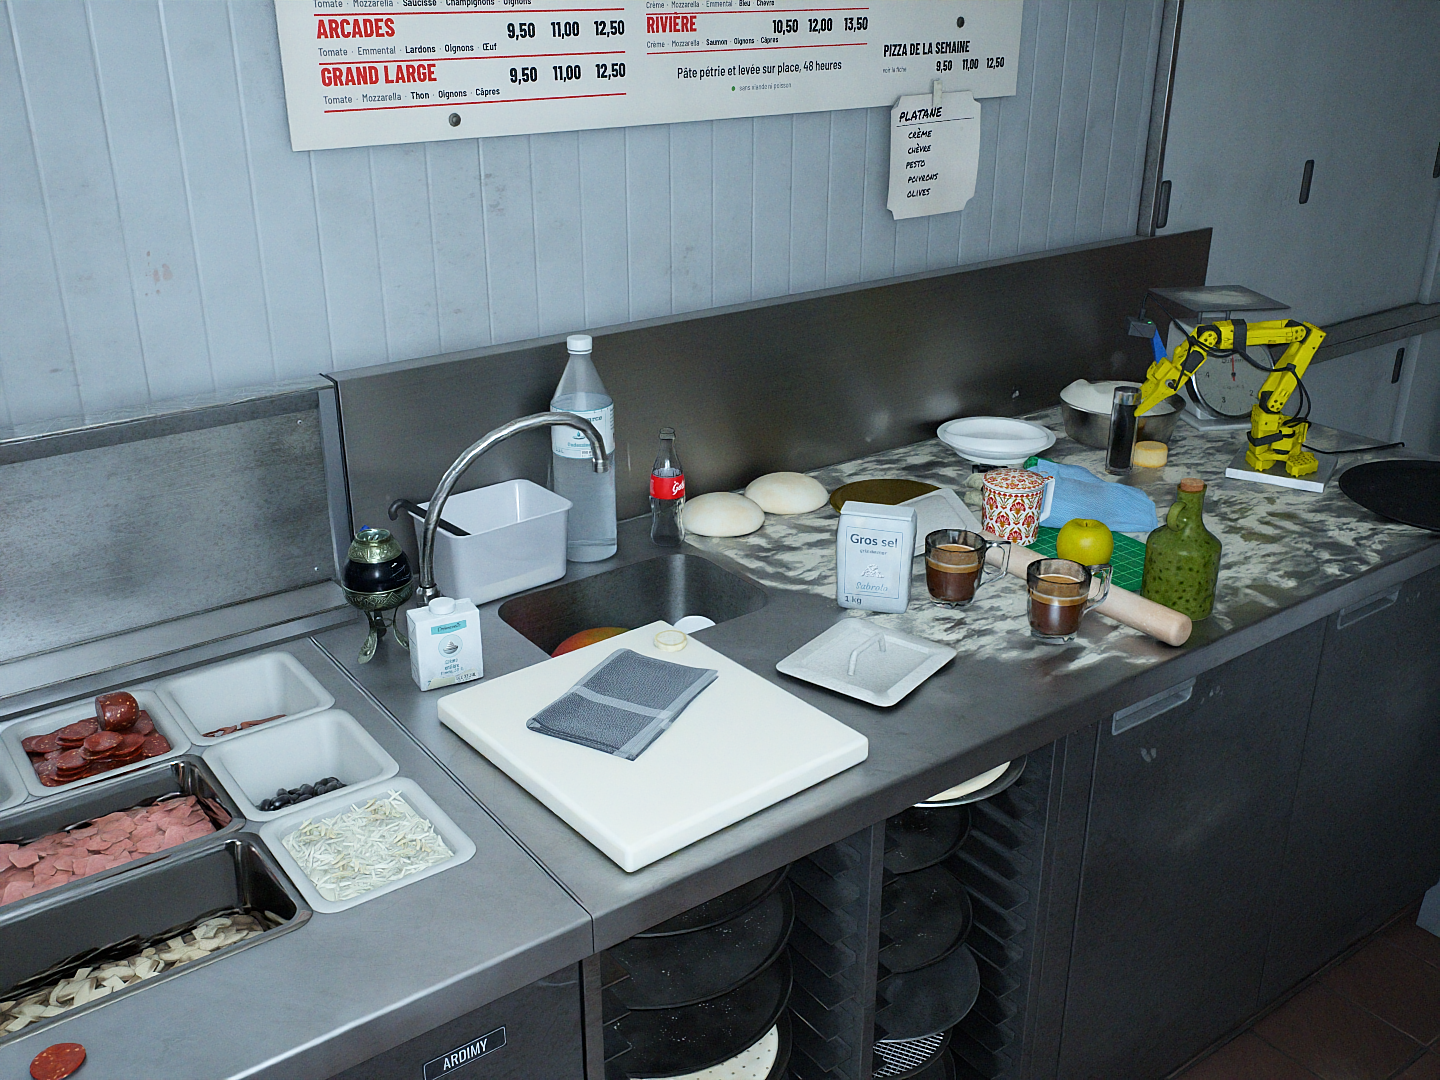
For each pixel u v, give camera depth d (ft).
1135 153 8.630
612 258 6.576
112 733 4.948
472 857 4.335
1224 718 6.127
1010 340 8.238
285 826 4.497
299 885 4.192
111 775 4.758
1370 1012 7.919
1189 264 9.059
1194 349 7.145
